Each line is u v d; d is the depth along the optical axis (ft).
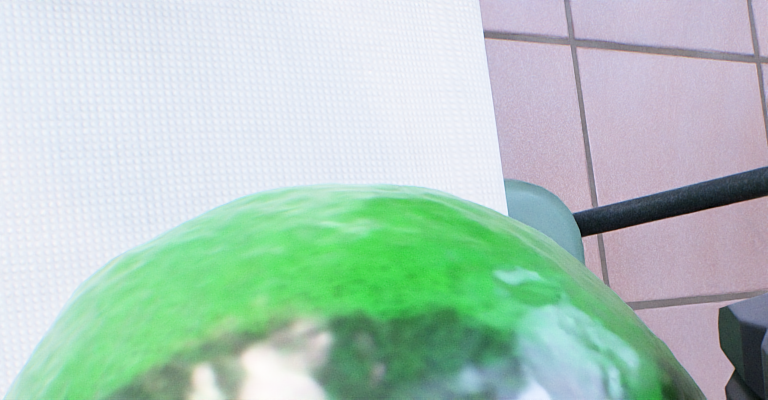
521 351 0.285
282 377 0.266
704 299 4.295
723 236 4.384
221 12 0.645
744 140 4.512
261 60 0.657
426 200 0.334
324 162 0.675
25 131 0.574
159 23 0.622
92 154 0.593
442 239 0.312
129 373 0.277
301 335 0.273
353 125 0.689
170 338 0.281
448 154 0.729
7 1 0.575
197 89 0.631
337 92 0.685
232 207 0.332
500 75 3.807
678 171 4.272
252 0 0.657
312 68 0.676
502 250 0.320
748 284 4.443
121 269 0.315
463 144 0.737
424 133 0.719
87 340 0.293
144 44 0.616
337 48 0.688
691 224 4.286
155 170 0.613
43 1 0.586
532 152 3.856
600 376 0.296
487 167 0.748
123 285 0.306
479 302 0.293
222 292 0.288
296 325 0.275
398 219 0.317
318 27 0.681
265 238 0.305
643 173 4.162
